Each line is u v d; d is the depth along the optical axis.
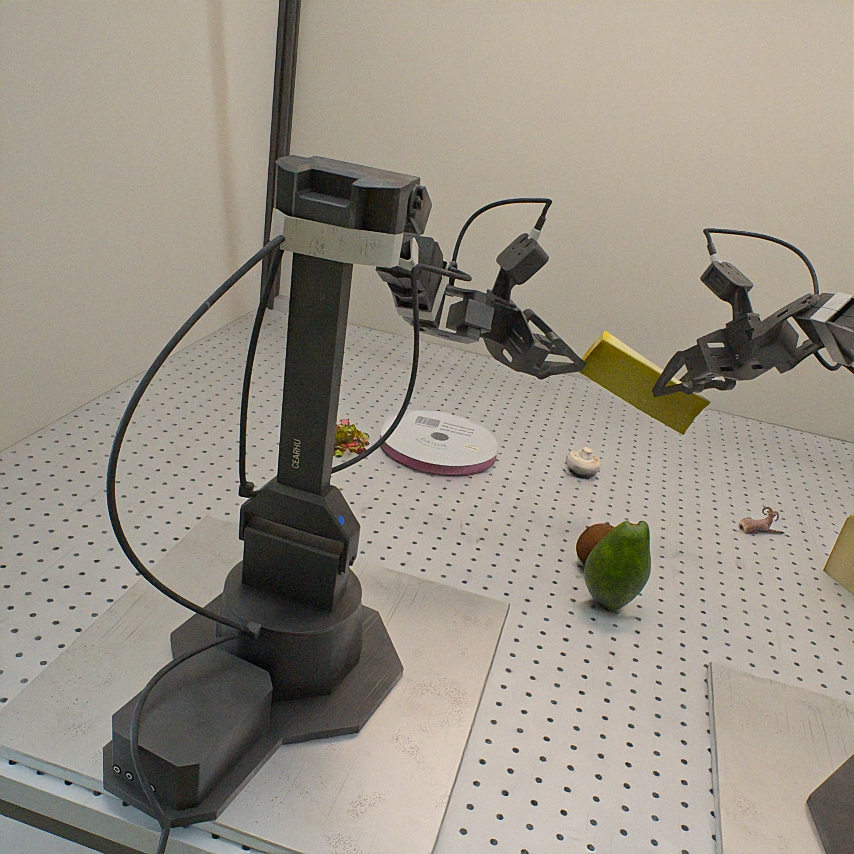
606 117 1.433
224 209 1.469
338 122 1.556
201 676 0.672
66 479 1.025
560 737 0.764
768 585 1.052
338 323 0.621
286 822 0.626
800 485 1.336
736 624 0.966
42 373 1.100
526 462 1.260
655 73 1.387
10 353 1.031
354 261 0.597
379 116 1.533
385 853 0.615
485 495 1.150
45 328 1.083
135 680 0.730
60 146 1.025
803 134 1.365
